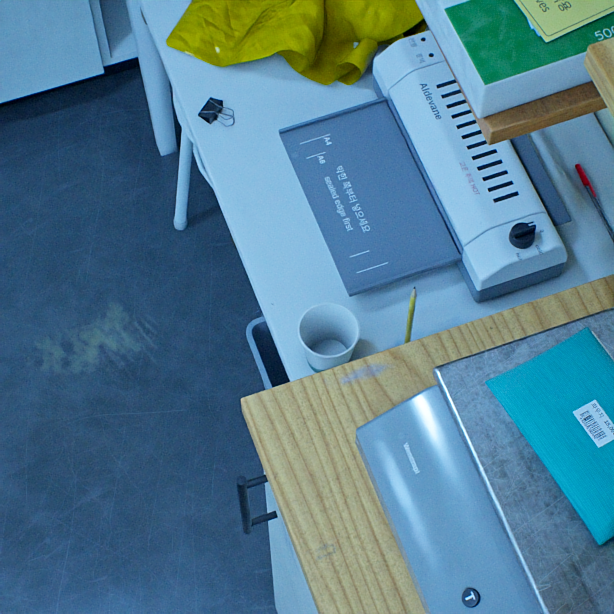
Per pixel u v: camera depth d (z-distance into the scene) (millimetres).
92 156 2708
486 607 1339
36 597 2326
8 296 2575
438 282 1731
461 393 1397
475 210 1677
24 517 2387
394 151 1770
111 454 2435
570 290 1565
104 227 2637
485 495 1370
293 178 1802
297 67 1876
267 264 1746
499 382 1380
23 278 2592
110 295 2573
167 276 2589
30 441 2448
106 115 2749
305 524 1449
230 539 2364
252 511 2385
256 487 2404
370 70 1874
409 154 1767
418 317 1710
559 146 1816
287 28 1804
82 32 2560
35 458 2434
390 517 1413
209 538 2365
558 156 1809
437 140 1725
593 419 1349
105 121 2743
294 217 1776
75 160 2704
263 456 1483
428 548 1382
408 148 1771
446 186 1707
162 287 2579
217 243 2618
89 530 2375
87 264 2603
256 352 2194
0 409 2476
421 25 1869
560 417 1352
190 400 2478
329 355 1685
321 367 1646
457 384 1401
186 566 2344
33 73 2610
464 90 1335
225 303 2562
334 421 1499
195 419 2461
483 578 1347
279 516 1688
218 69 1879
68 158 2706
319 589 1419
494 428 1379
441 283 1731
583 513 1322
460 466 1384
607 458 1331
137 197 2665
